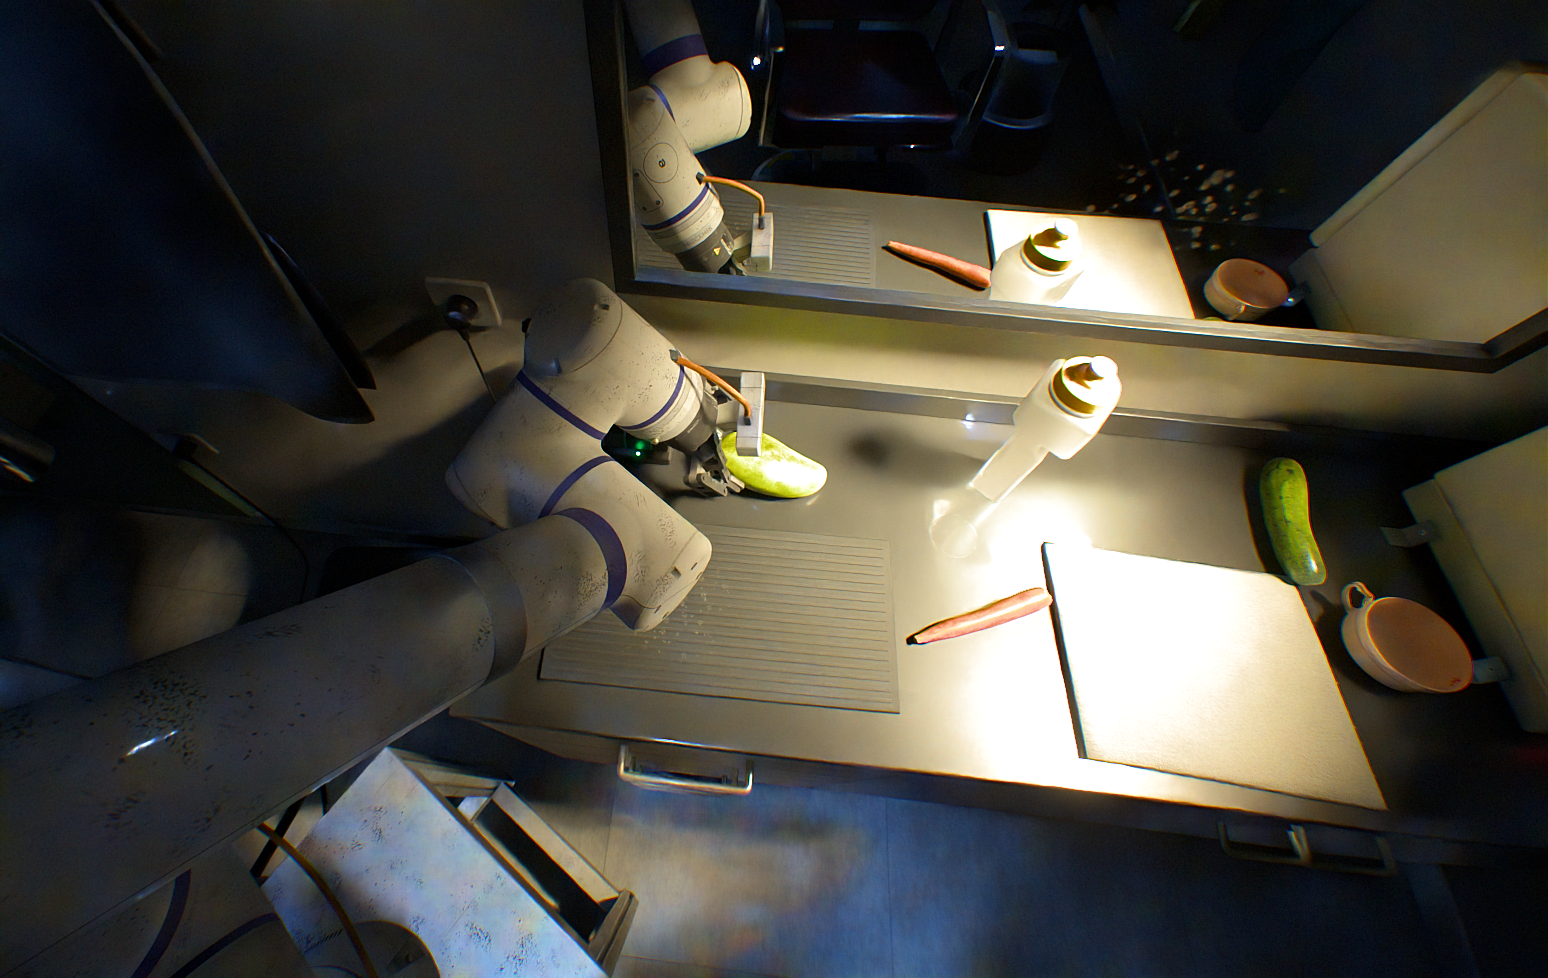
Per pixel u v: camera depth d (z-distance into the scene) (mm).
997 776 678
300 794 289
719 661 729
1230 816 753
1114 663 728
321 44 558
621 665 724
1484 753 697
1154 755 681
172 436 1300
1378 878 1371
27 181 612
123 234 658
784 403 910
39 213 647
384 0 520
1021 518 827
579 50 539
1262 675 723
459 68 564
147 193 590
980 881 1355
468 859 791
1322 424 865
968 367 844
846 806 1421
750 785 793
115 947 482
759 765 874
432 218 720
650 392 611
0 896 199
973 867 1367
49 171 597
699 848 1378
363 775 835
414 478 1364
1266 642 741
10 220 658
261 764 264
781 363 881
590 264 757
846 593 770
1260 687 717
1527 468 710
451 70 566
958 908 1331
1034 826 1406
